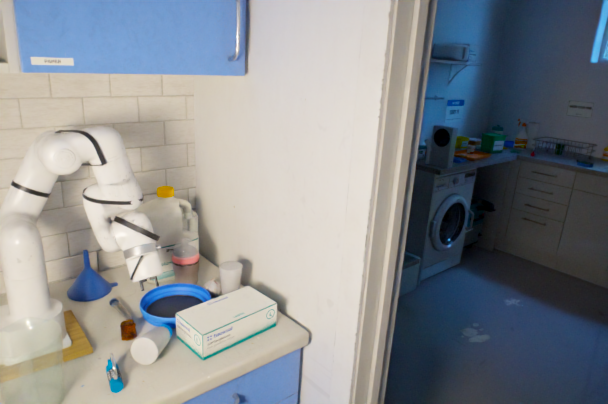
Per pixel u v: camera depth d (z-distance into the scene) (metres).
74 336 1.021
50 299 0.987
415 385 2.293
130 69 0.955
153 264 1.044
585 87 3.801
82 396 0.865
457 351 2.588
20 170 0.978
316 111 0.992
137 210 1.280
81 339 1.012
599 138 3.785
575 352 2.632
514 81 4.250
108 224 1.022
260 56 1.114
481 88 4.263
